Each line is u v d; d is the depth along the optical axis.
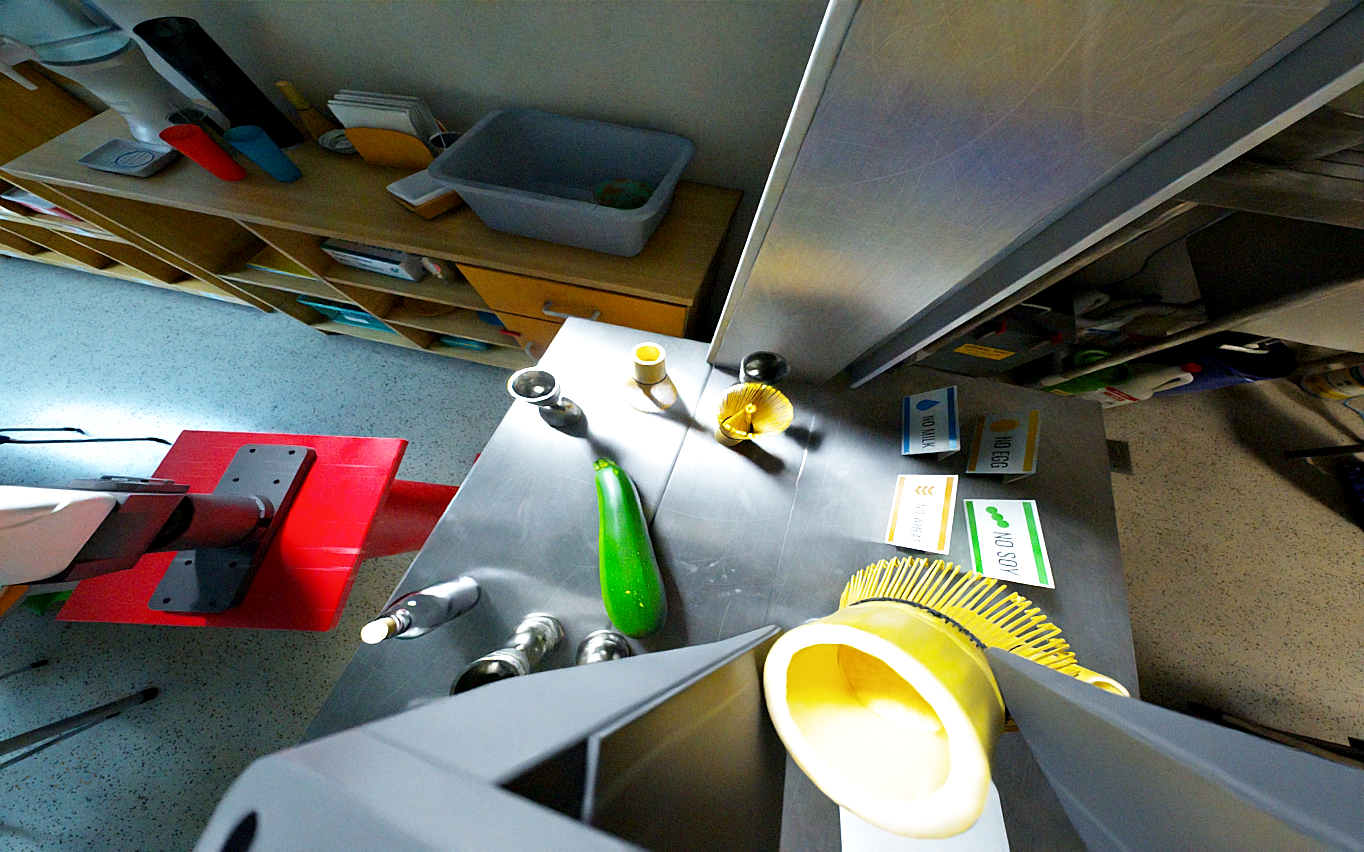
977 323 1.026
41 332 1.442
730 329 0.325
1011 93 0.129
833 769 0.051
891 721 0.069
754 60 0.562
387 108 0.659
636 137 0.638
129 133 0.798
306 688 0.992
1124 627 0.309
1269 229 0.862
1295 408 1.435
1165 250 1.225
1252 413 1.421
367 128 0.691
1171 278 1.318
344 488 0.354
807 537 0.334
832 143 0.158
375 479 0.358
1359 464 1.294
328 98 0.791
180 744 0.938
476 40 0.621
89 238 1.220
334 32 0.659
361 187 0.743
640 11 0.537
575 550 0.324
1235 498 1.277
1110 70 0.118
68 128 0.947
